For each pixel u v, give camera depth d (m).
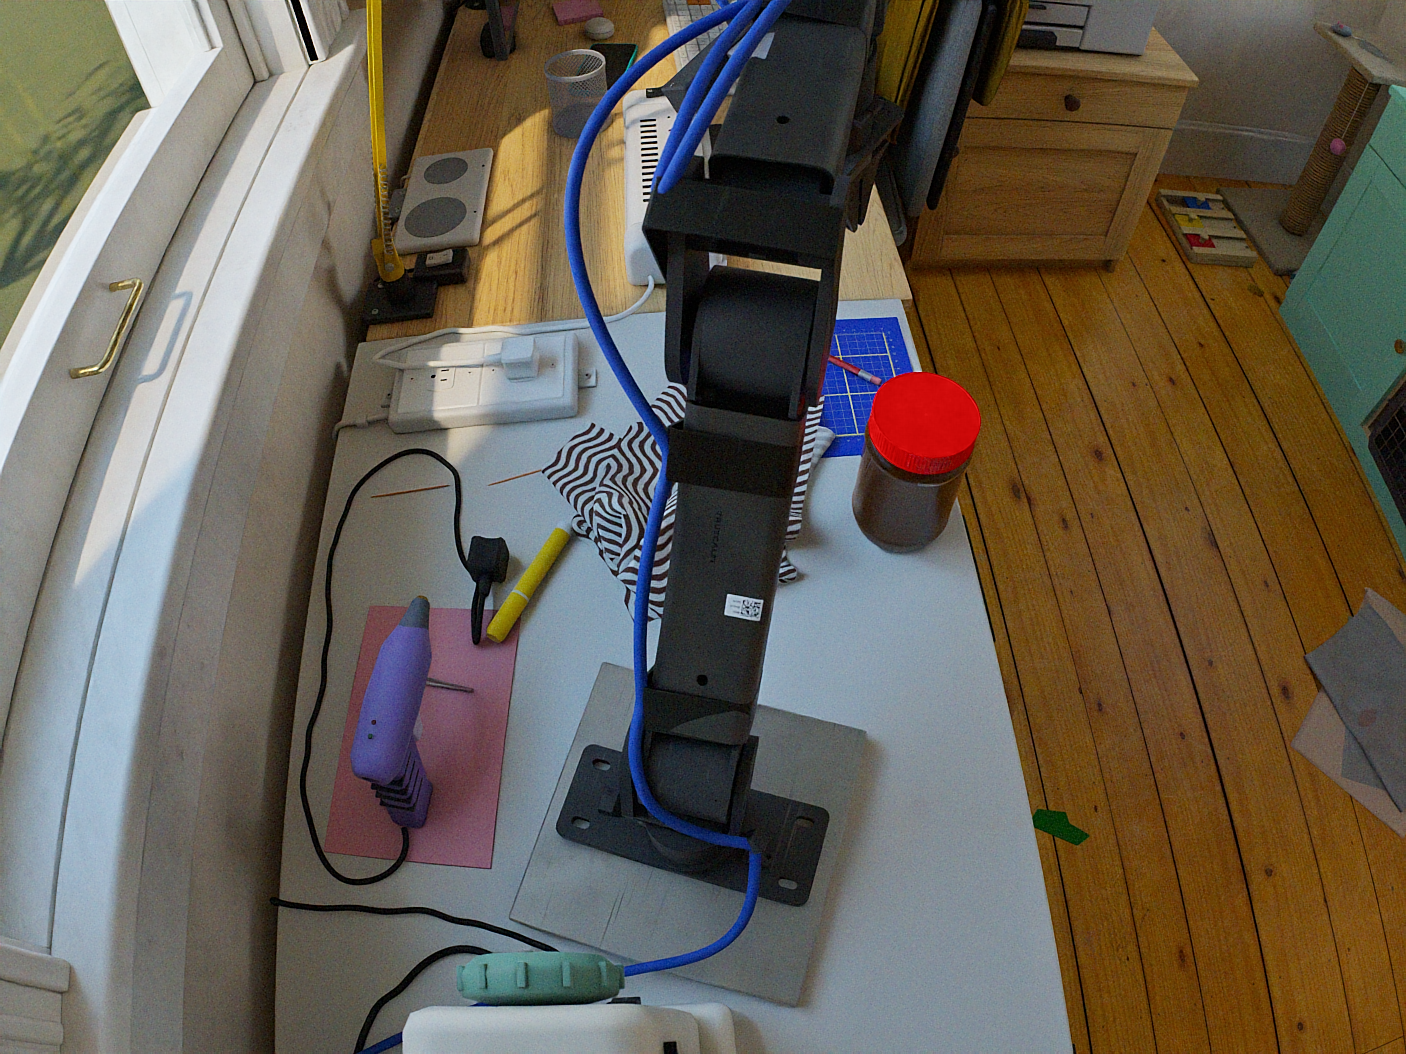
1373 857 1.290
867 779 0.664
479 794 0.657
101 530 0.506
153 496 0.520
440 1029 0.323
